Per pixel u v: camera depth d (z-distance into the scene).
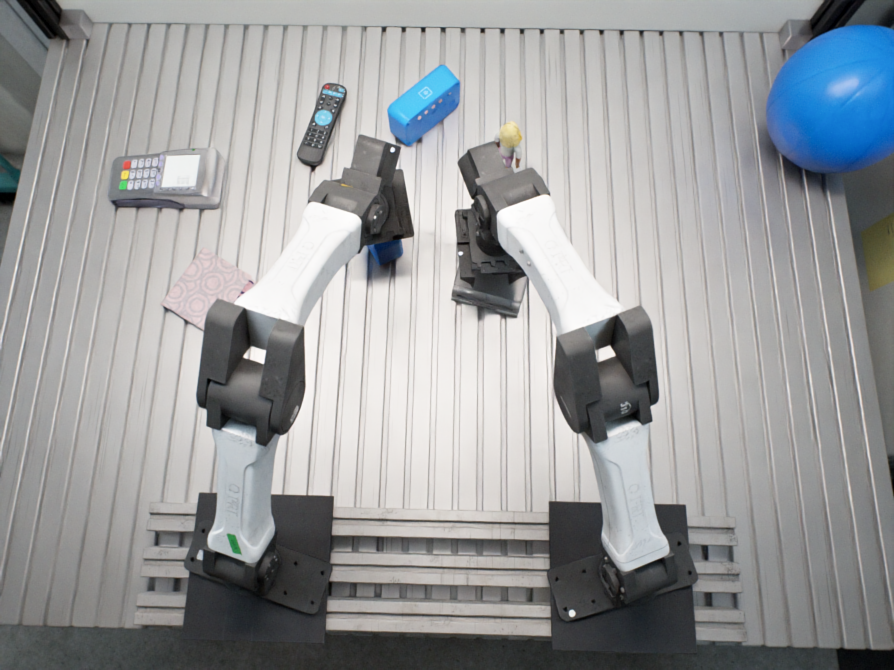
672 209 1.089
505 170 0.795
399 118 1.057
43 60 1.625
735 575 0.901
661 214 1.086
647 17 1.156
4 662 1.684
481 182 0.792
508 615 0.883
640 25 1.175
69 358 1.040
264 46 1.198
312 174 1.126
